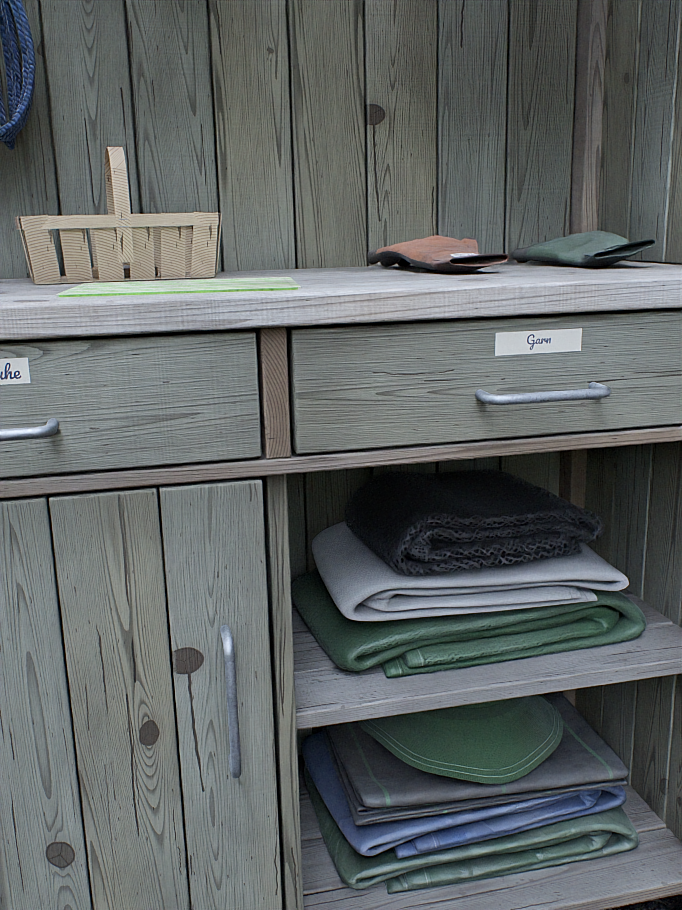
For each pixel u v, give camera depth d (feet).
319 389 2.740
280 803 3.168
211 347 2.636
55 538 2.673
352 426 2.793
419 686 3.337
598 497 4.379
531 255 3.751
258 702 2.953
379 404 2.796
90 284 3.118
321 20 3.794
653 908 4.056
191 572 2.794
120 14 3.616
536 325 2.852
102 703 2.830
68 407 2.584
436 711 3.777
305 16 3.776
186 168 3.812
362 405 2.784
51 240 3.220
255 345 2.665
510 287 2.771
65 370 2.558
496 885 3.659
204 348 2.632
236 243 3.933
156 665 2.841
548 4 3.993
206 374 2.651
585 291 2.830
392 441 2.835
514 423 2.916
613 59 3.939
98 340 2.562
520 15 3.976
